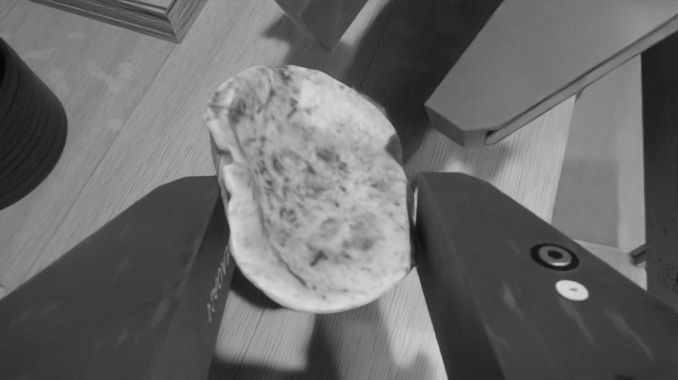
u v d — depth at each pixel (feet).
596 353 0.221
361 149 0.420
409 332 0.754
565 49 0.308
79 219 0.852
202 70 0.984
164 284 0.264
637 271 3.260
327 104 0.418
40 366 0.215
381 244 0.365
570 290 0.258
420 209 0.385
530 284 0.264
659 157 0.998
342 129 0.420
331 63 0.982
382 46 0.997
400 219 0.384
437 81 0.955
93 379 0.208
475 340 0.248
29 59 1.009
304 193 0.385
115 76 0.984
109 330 0.234
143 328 0.235
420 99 0.938
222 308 0.359
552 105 0.375
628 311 0.246
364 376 0.729
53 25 1.048
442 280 0.316
